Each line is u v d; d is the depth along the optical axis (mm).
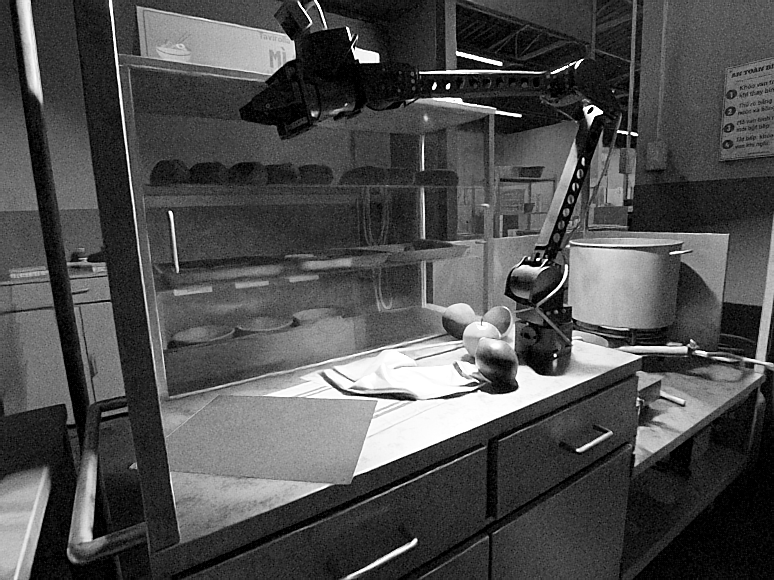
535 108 8709
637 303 1291
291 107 576
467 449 582
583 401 714
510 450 618
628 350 1027
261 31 748
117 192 321
